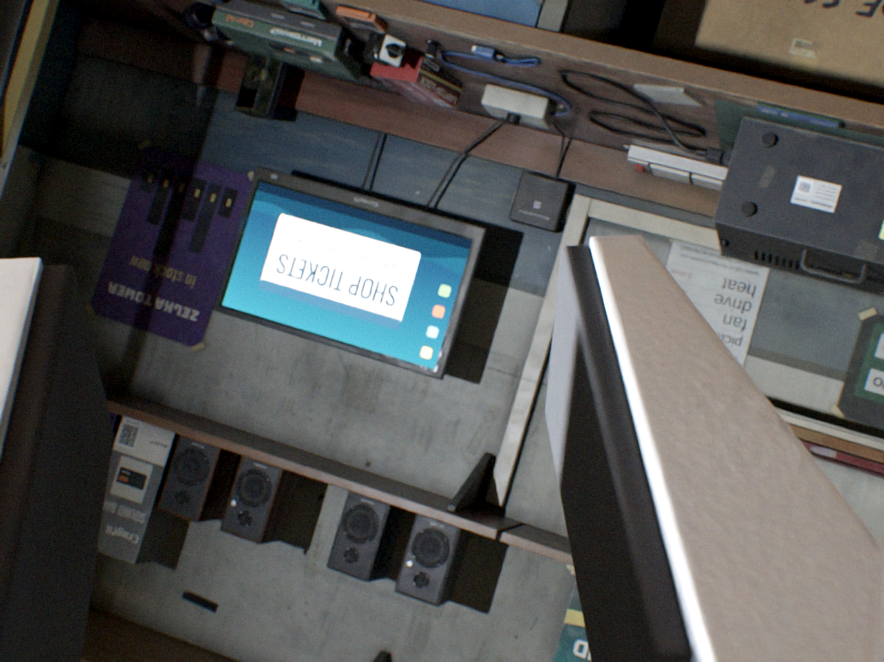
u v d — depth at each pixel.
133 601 2.991
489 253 2.876
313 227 2.781
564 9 2.195
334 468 2.748
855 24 2.542
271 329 2.977
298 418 2.942
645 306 0.082
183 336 3.022
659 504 0.071
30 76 2.322
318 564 2.898
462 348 2.869
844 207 2.139
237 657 2.921
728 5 2.602
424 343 2.700
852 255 2.129
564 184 2.810
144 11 2.874
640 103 2.329
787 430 0.074
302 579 2.904
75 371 0.084
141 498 2.794
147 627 2.977
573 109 2.541
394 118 2.932
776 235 2.160
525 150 2.854
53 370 0.078
